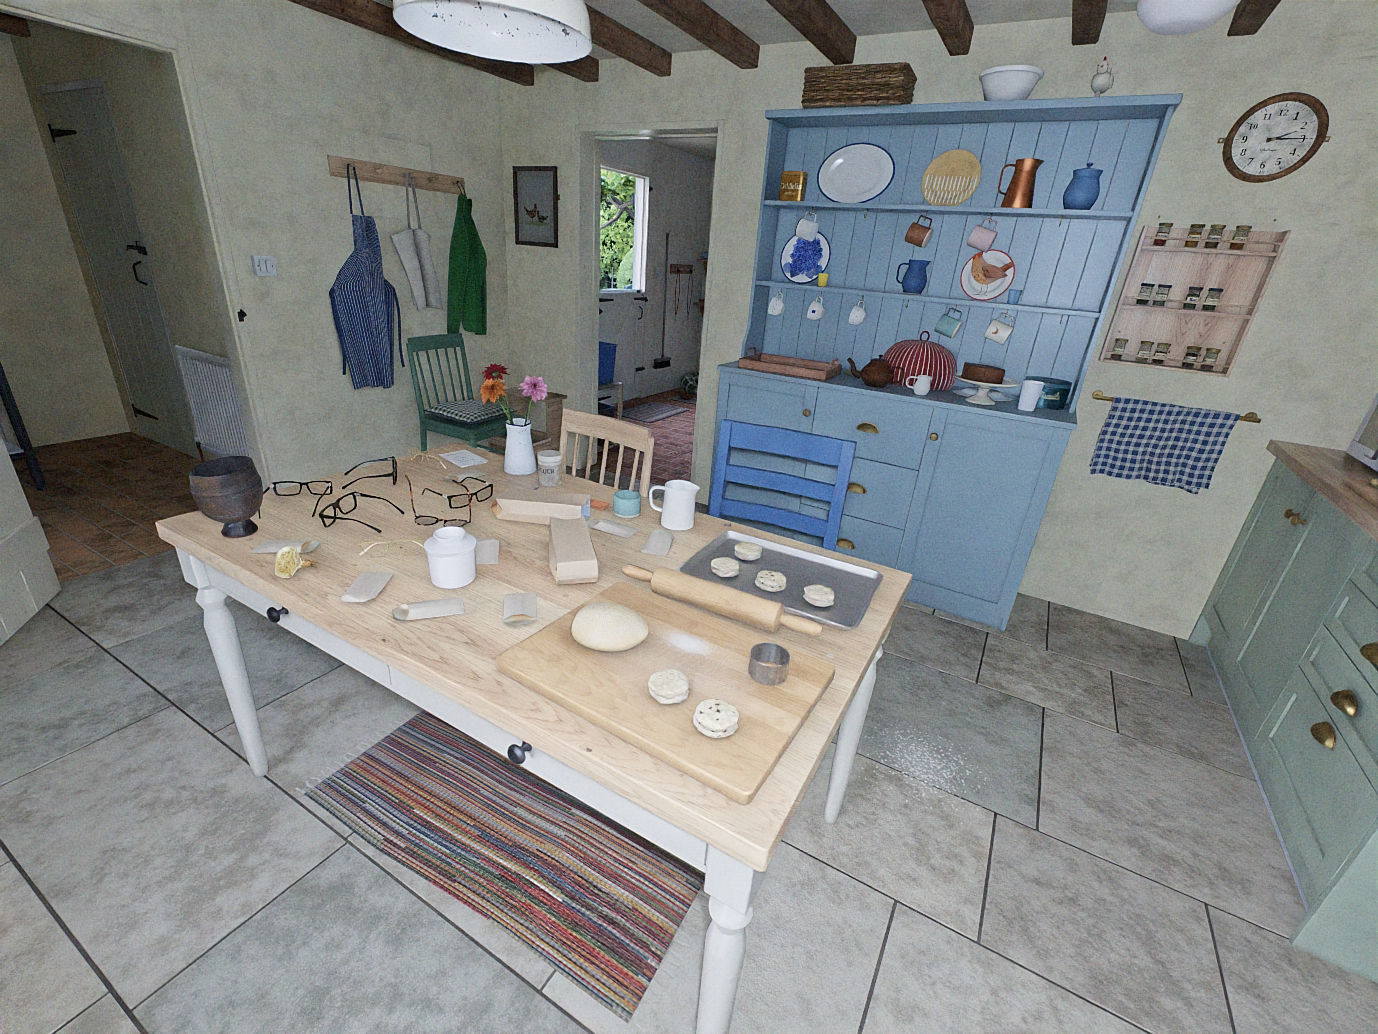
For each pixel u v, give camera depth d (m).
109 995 1.194
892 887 1.518
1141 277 2.379
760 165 2.966
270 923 1.338
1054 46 2.299
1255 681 2.009
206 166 2.491
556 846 1.547
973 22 2.368
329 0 2.472
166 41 2.292
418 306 3.341
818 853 1.591
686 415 5.786
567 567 1.221
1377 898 1.333
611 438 2.074
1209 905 1.539
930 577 2.726
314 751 1.783
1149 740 2.078
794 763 0.845
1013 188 2.366
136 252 3.402
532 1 0.852
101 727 1.809
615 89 3.211
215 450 3.538
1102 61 2.109
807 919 1.429
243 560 1.243
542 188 3.620
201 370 3.315
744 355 3.068
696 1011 1.239
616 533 1.478
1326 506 1.880
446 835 1.554
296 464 3.118
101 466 3.639
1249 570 2.302
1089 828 1.724
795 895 1.481
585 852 1.537
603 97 3.258
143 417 4.064
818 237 2.907
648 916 1.401
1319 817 1.500
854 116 2.525
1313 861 1.461
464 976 1.269
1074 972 1.361
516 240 3.822
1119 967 1.378
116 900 1.359
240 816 1.572
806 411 2.731
